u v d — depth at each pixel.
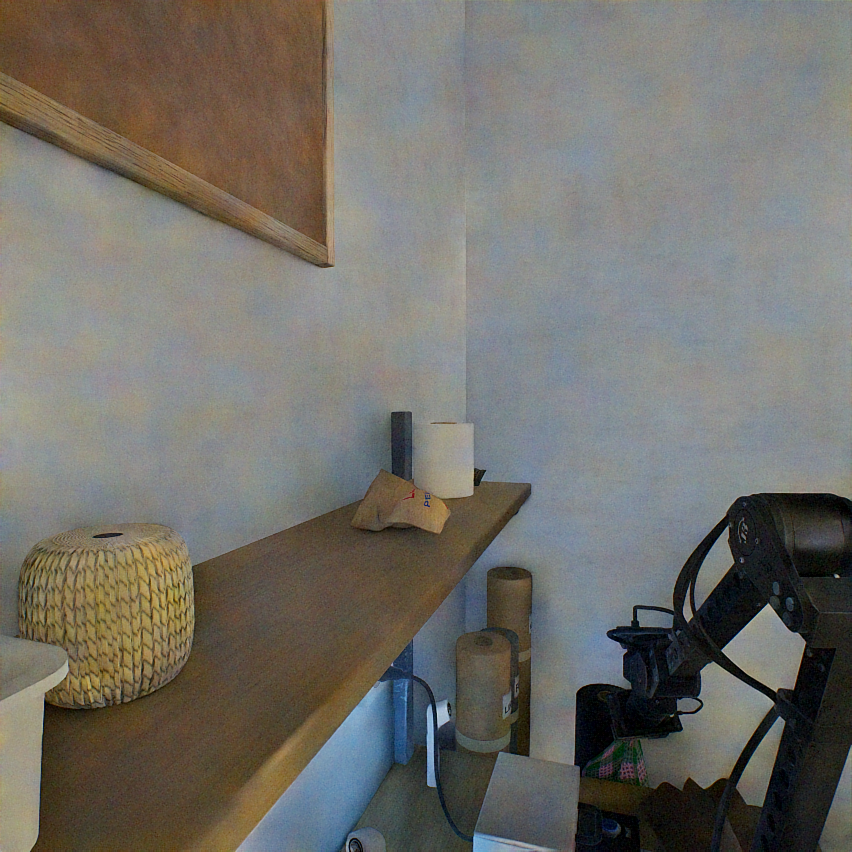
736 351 1.320
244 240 0.592
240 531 0.593
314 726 0.236
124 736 0.220
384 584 0.411
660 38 1.335
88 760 0.204
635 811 0.858
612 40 1.370
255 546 0.520
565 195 1.427
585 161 1.407
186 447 0.514
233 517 0.581
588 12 1.384
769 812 0.459
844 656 0.380
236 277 0.580
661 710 0.785
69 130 0.368
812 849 0.441
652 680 0.740
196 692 0.255
